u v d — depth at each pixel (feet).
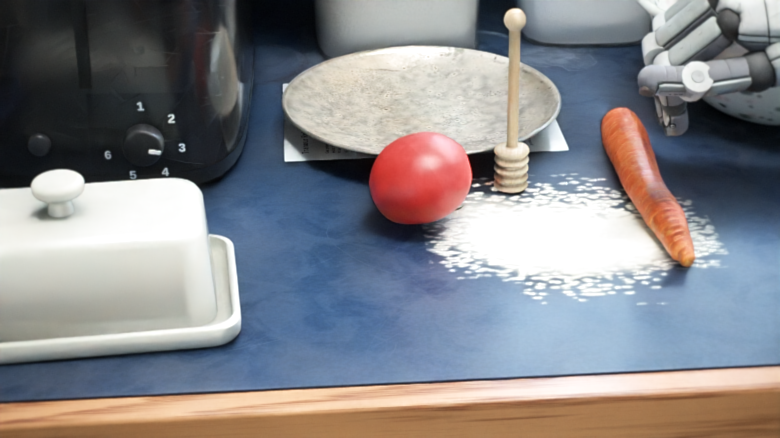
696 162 2.970
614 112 2.971
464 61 3.319
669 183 2.886
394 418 2.236
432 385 2.273
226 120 2.863
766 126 3.124
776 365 2.316
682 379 2.280
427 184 2.627
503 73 3.261
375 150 2.943
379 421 2.236
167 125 2.778
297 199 2.841
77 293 2.334
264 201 2.835
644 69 2.532
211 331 2.352
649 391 2.254
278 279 2.567
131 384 2.282
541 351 2.354
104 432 2.211
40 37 2.686
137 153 2.758
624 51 3.520
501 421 2.252
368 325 2.429
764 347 2.357
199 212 2.406
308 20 3.734
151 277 2.341
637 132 2.890
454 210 2.687
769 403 2.273
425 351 2.357
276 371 2.310
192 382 2.285
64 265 2.313
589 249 2.645
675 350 2.352
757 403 2.271
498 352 2.352
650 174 2.764
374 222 2.753
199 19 2.720
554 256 2.624
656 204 2.667
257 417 2.218
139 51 2.706
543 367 2.312
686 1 2.662
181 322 2.380
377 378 2.290
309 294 2.520
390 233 2.714
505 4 3.827
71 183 2.355
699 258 2.618
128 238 2.321
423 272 2.584
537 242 2.671
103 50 2.701
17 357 2.324
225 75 2.829
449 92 3.242
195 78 2.758
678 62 2.574
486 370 2.307
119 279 2.335
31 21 2.673
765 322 2.424
